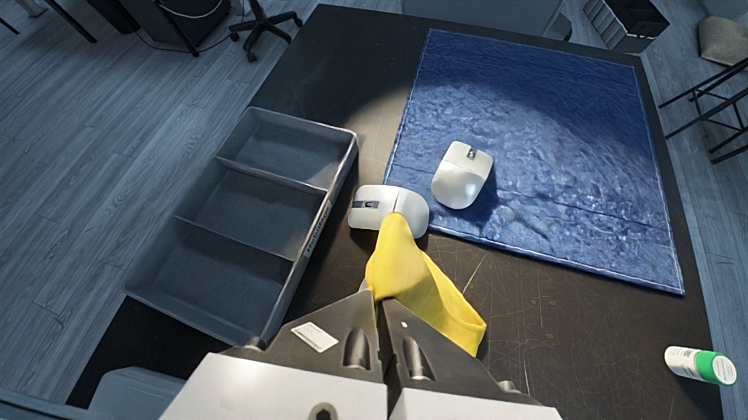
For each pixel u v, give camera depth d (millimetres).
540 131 322
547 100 345
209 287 248
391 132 330
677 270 244
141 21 1464
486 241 262
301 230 272
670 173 298
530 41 409
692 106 1317
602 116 333
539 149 310
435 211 277
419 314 200
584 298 240
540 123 328
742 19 1530
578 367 215
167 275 254
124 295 946
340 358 59
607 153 307
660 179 290
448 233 267
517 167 299
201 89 1425
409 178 296
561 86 358
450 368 65
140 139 1278
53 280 973
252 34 1451
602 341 223
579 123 327
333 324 75
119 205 1115
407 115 338
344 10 455
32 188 1167
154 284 249
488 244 261
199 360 223
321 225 261
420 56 389
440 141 318
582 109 339
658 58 1491
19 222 1088
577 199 280
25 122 1366
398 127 329
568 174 294
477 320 232
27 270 991
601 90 354
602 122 328
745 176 1122
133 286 227
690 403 200
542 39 411
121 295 946
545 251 256
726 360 179
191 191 263
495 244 261
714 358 181
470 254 261
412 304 153
